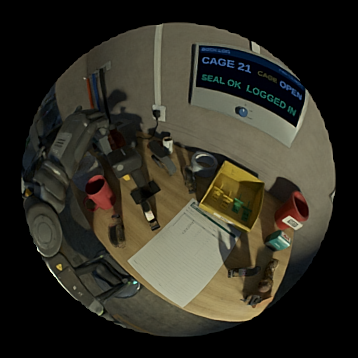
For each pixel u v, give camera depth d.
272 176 0.367
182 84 0.349
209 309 0.155
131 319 0.404
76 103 0.700
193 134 0.495
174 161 0.511
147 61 0.317
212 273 0.235
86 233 1.019
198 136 0.486
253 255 0.256
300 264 0.413
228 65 0.185
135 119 0.654
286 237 0.205
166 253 0.275
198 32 0.127
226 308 0.148
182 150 0.566
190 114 0.432
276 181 0.364
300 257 0.401
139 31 0.143
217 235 0.310
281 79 0.114
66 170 0.102
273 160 0.329
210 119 0.397
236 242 0.292
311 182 0.229
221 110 0.310
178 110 0.450
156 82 0.379
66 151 0.100
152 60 0.306
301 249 0.377
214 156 0.505
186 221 0.340
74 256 0.772
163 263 0.255
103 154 0.457
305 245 0.336
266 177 0.390
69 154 0.104
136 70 0.378
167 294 0.194
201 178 0.453
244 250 0.272
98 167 0.383
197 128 0.461
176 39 0.185
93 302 0.064
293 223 0.235
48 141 1.741
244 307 0.133
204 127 0.438
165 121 0.535
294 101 0.130
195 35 0.146
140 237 0.300
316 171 0.193
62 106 0.556
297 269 0.470
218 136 0.427
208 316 0.135
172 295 0.192
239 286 0.196
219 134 0.418
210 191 0.409
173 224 0.332
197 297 0.188
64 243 0.829
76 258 0.766
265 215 0.346
